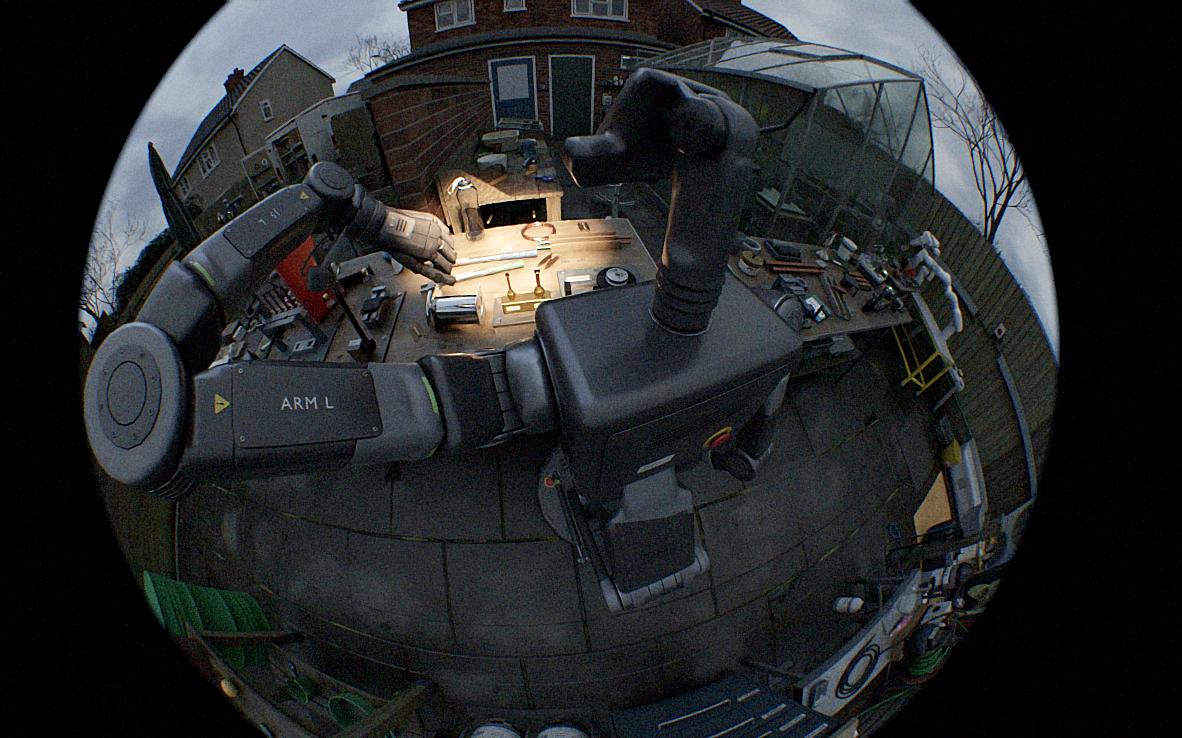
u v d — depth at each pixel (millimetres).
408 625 743
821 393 1444
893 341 1731
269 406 99
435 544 1021
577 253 828
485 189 1057
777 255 951
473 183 1022
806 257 1017
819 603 663
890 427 1202
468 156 1467
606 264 795
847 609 503
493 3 3436
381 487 1160
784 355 239
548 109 4787
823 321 760
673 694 535
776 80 740
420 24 3442
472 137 1550
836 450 1194
